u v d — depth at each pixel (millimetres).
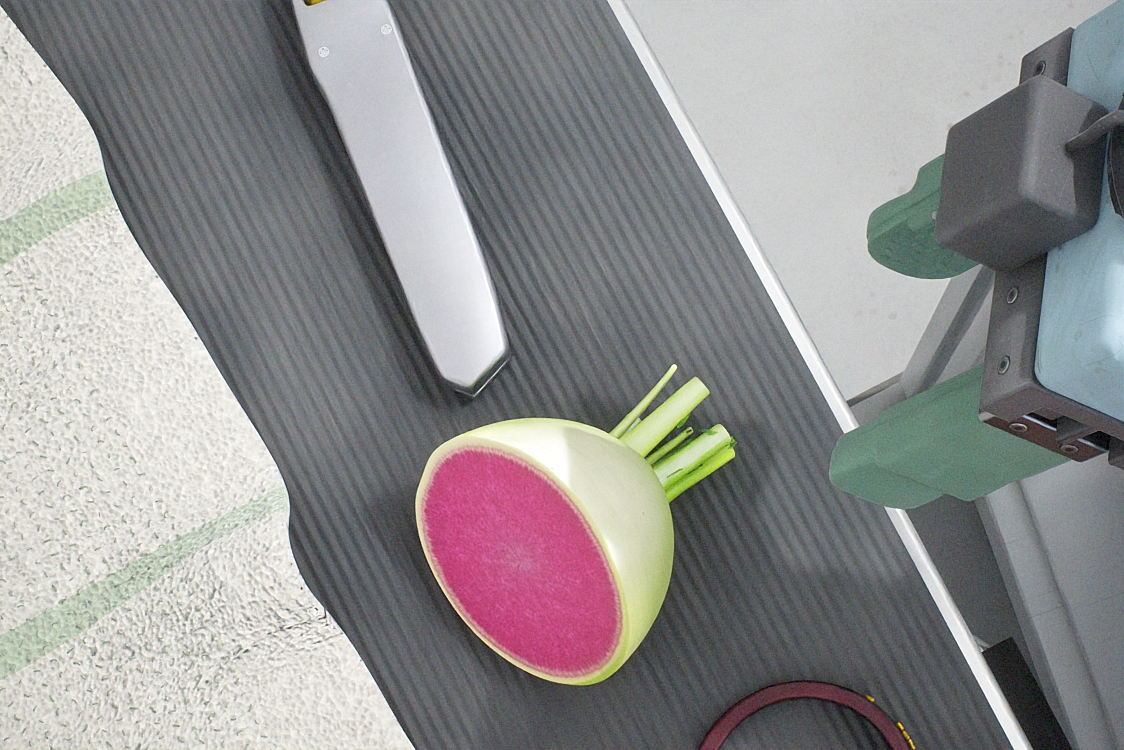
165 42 845
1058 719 1279
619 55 837
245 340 824
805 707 792
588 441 748
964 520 1421
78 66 845
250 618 792
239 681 796
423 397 817
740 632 797
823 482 806
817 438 808
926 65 1474
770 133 1470
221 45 844
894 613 796
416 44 841
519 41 839
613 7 843
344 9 824
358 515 811
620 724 794
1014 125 562
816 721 791
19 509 812
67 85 844
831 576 800
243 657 796
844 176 1463
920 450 617
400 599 805
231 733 794
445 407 816
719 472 808
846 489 655
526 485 741
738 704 787
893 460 625
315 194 832
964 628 798
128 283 823
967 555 1417
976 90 1470
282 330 824
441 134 834
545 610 761
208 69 842
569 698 796
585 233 825
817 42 1480
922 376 1339
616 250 824
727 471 808
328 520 811
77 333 822
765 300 818
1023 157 554
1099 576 1261
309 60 822
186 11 847
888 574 799
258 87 840
